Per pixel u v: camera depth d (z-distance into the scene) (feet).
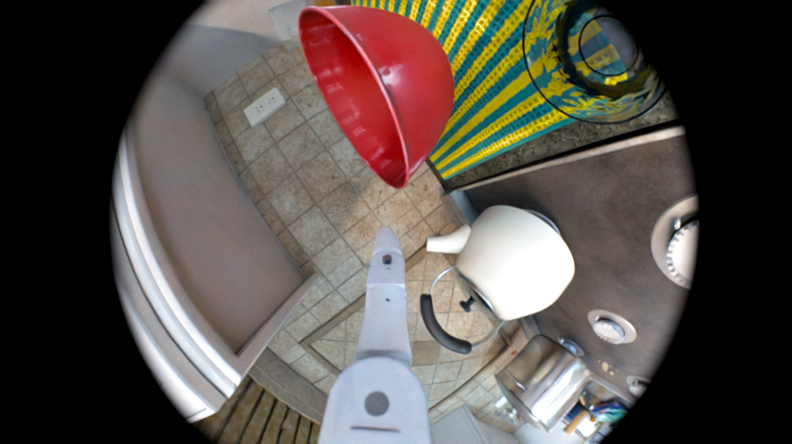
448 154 1.129
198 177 0.676
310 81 1.240
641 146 0.243
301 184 1.257
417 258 1.451
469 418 1.433
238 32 0.736
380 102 1.065
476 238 0.795
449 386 1.588
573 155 0.445
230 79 1.040
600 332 0.673
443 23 0.481
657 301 0.302
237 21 0.641
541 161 0.598
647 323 0.356
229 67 0.960
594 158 0.410
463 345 0.723
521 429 2.022
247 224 0.963
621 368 0.553
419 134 0.530
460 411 1.570
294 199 1.246
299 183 1.253
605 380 0.751
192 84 0.768
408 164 0.566
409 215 1.454
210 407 0.187
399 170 1.024
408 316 1.462
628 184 0.334
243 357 0.354
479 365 1.667
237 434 0.400
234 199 0.955
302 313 1.268
